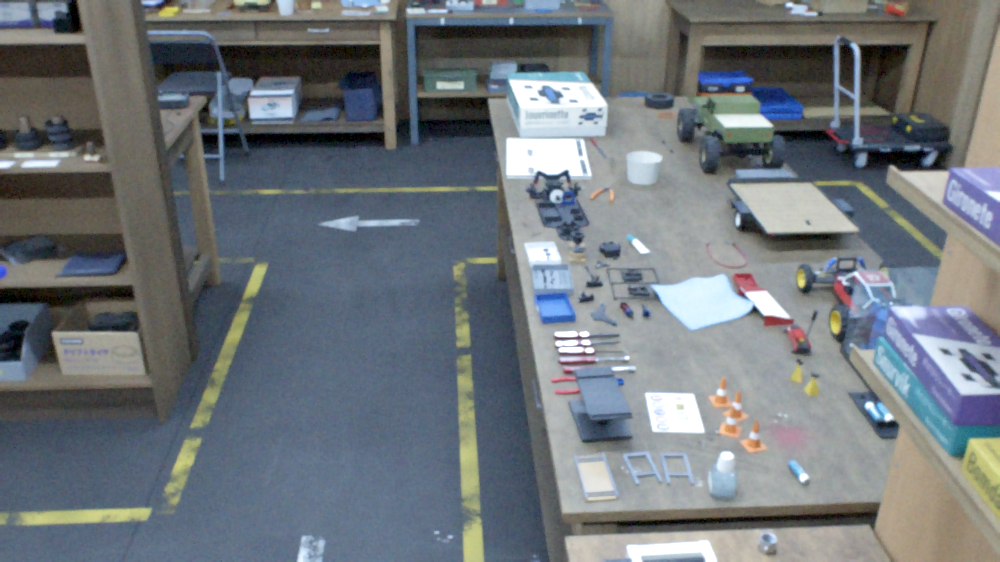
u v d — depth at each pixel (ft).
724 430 5.333
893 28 16.891
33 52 8.861
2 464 8.858
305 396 9.933
